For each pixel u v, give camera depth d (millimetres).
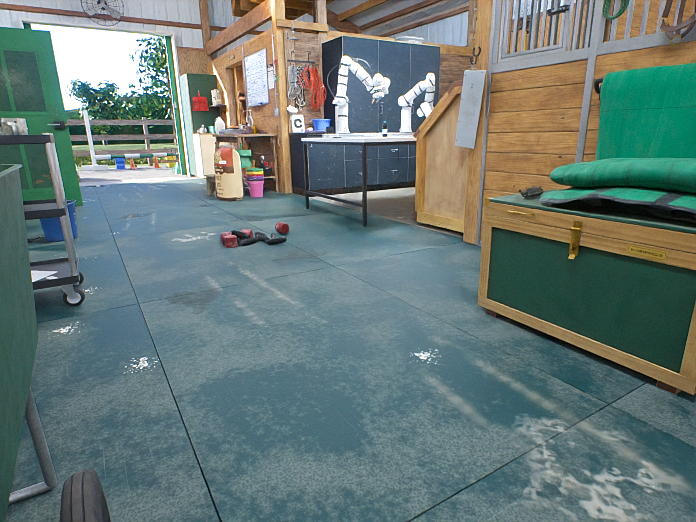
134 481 1126
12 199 861
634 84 2087
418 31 8999
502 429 1301
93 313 2198
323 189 6171
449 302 2271
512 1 3019
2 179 770
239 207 5306
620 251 1525
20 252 902
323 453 1215
